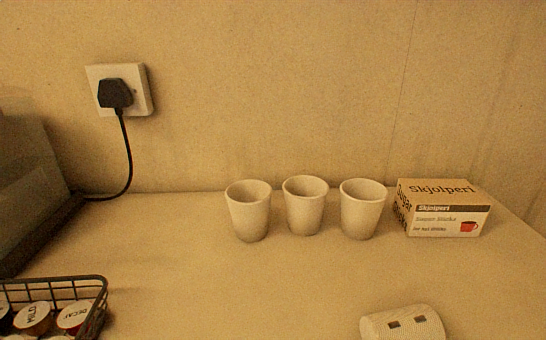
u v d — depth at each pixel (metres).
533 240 0.460
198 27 0.461
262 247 0.451
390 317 0.293
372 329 0.284
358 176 0.607
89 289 0.379
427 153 0.588
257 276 0.399
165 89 0.505
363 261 0.423
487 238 0.466
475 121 0.559
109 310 0.351
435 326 0.287
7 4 0.430
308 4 0.452
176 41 0.469
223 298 0.367
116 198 0.579
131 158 0.516
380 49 0.489
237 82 0.505
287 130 0.552
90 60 0.476
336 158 0.585
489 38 0.487
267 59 0.489
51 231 0.458
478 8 0.464
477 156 0.597
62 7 0.438
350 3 0.454
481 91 0.531
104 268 0.412
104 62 0.479
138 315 0.345
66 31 0.454
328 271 0.407
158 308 0.354
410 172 0.608
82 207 0.551
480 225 0.455
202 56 0.482
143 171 0.580
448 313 0.345
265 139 0.558
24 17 0.441
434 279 0.392
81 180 0.583
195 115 0.530
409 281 0.389
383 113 0.544
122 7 0.442
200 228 0.494
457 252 0.438
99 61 0.478
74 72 0.484
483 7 0.464
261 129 0.548
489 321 0.335
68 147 0.548
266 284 0.387
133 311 0.350
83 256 0.433
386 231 0.484
